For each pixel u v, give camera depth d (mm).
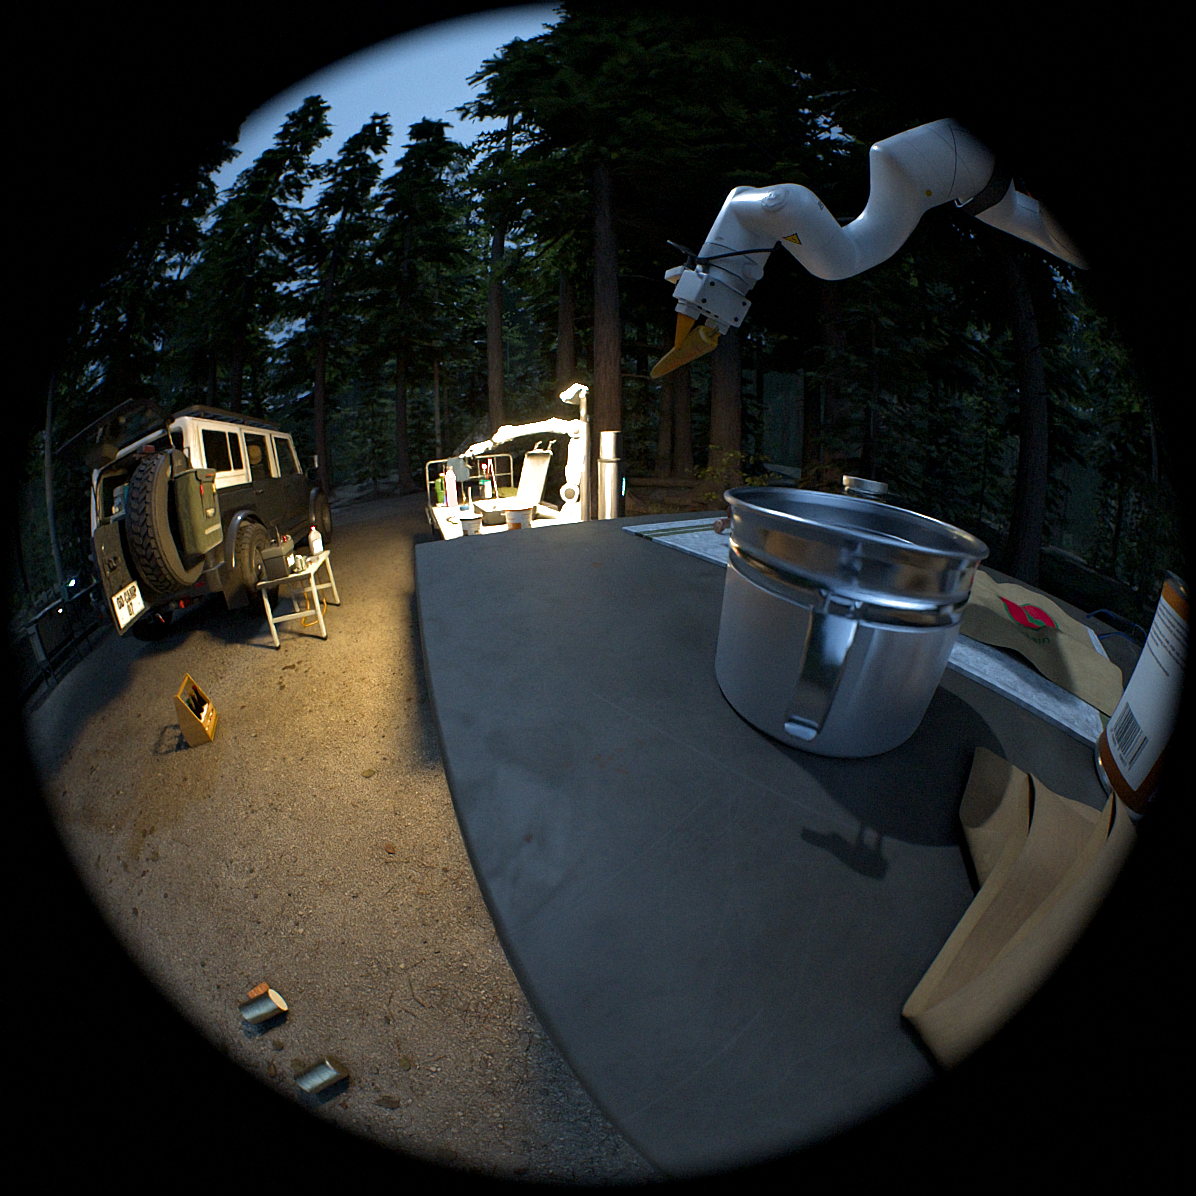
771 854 85
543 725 148
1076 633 143
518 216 3609
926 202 84
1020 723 98
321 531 4533
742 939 61
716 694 165
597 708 158
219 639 1922
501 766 125
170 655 1568
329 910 576
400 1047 262
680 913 71
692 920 69
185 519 990
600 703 162
